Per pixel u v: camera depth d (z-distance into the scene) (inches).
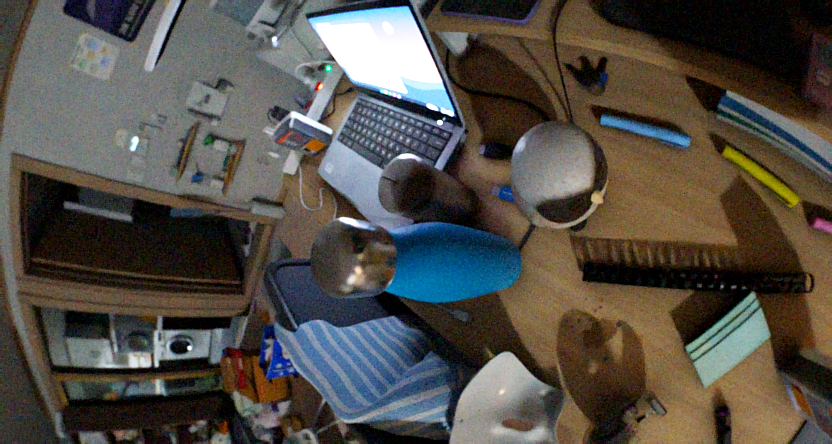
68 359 52.88
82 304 37.11
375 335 14.56
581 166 7.57
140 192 47.73
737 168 8.16
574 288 11.71
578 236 12.10
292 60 38.23
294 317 13.21
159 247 71.73
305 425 61.17
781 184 6.38
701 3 6.19
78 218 48.24
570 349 11.12
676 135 9.68
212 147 60.76
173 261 71.86
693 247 9.00
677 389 7.87
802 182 5.90
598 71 12.63
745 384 5.97
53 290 28.90
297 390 65.13
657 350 8.93
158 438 57.46
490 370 10.77
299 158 26.66
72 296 34.46
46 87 19.63
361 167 20.28
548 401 10.59
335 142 22.98
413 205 11.07
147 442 51.94
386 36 12.65
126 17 29.52
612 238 11.20
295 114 21.09
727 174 8.45
